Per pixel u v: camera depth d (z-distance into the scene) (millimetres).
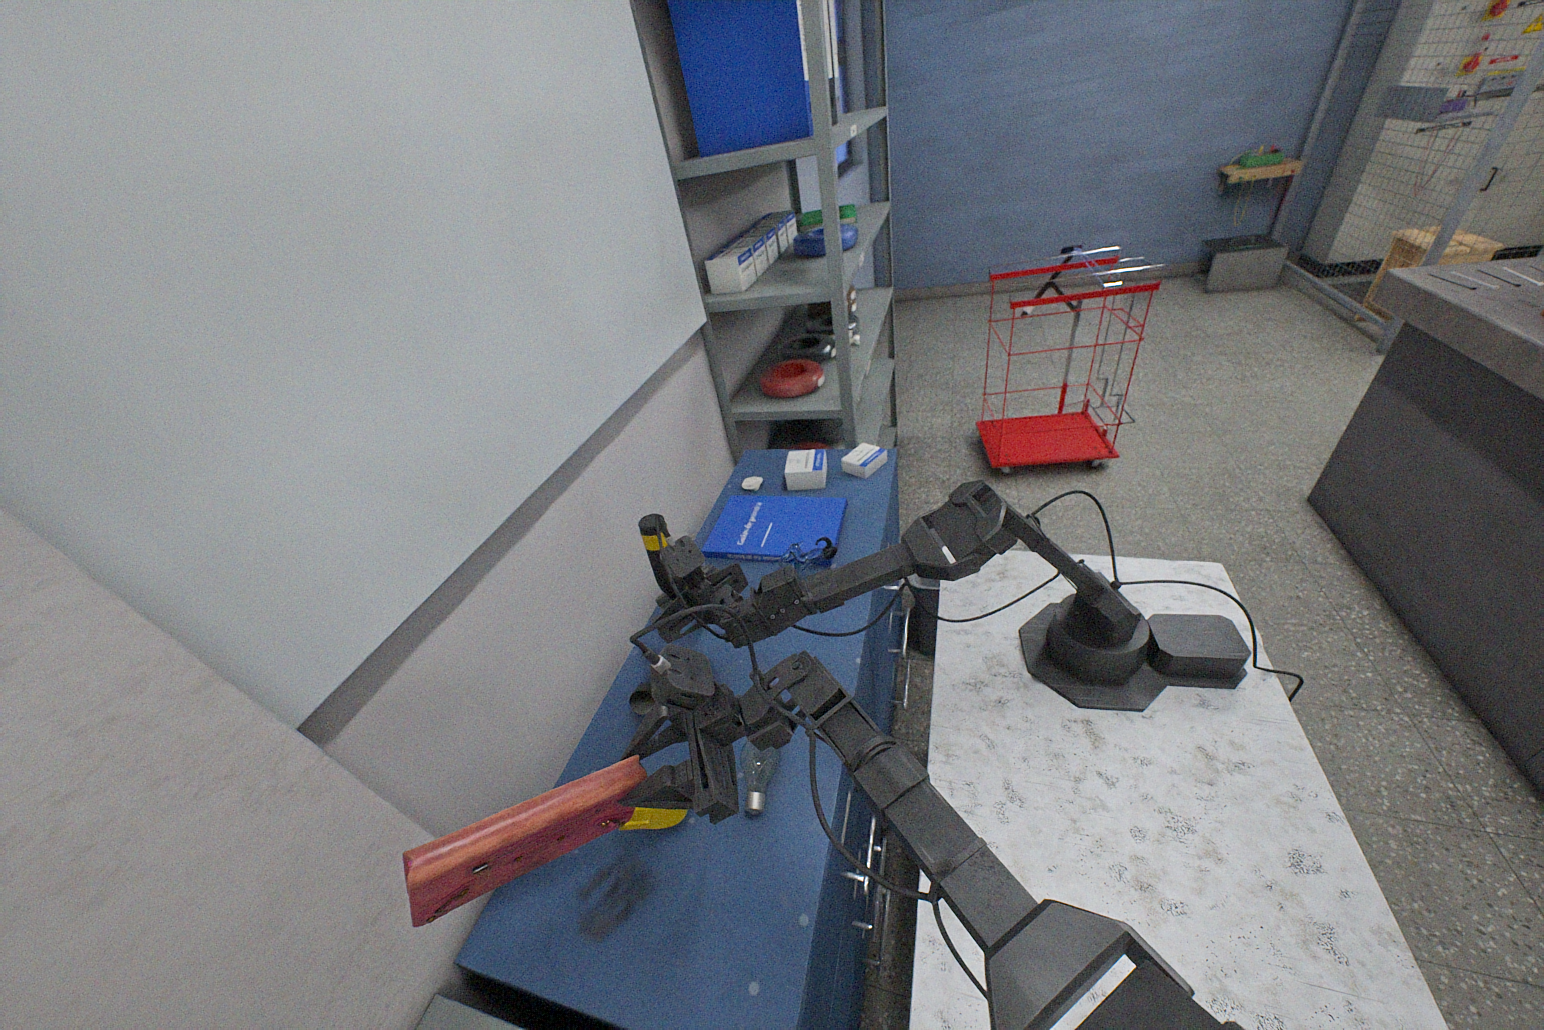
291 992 505
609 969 638
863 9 3680
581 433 987
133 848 402
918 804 379
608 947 656
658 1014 598
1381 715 1453
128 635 395
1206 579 936
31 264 393
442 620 777
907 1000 1165
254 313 520
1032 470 2558
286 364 546
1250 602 1795
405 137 655
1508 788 1279
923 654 1851
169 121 459
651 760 841
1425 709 1446
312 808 516
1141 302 3896
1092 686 808
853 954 968
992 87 3758
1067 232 4172
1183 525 2117
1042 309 4109
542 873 736
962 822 363
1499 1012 1012
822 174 1212
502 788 896
